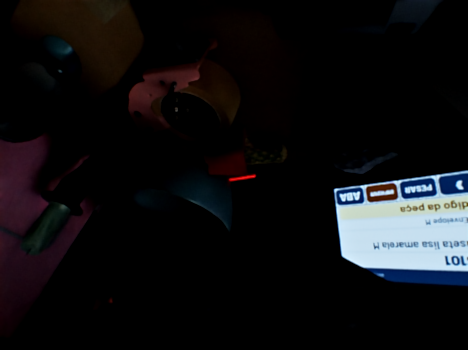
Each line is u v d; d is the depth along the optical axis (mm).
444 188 315
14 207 444
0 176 434
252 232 713
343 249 388
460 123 285
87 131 517
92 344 802
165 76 274
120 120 428
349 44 255
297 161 420
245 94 343
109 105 426
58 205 346
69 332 530
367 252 366
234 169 383
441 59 221
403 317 128
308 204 512
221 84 301
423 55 242
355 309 130
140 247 976
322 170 420
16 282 431
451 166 313
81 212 363
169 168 389
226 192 416
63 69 380
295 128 365
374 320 128
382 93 286
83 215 531
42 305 1099
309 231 615
